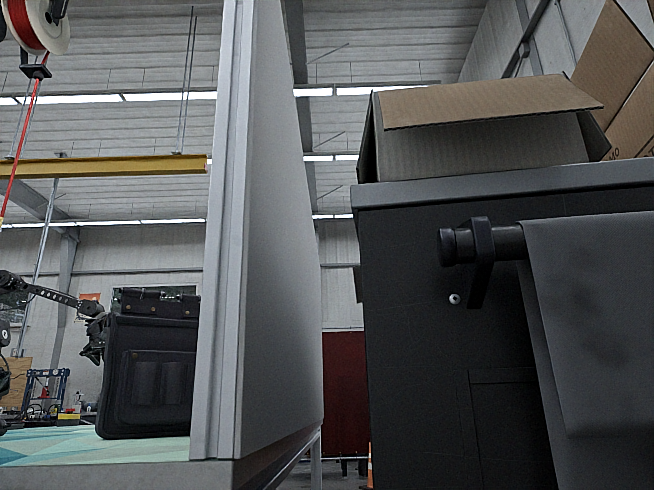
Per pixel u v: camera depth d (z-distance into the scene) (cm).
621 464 29.6
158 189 780.8
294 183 99.7
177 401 78.2
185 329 86.9
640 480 29.2
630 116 53.3
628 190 40.5
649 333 29.4
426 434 35.8
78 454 47.5
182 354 82.3
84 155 672.8
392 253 41.7
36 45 251.5
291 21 409.4
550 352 29.5
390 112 43.3
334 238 907.0
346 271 881.2
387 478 35.1
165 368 79.6
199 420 38.8
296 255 98.2
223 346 41.1
